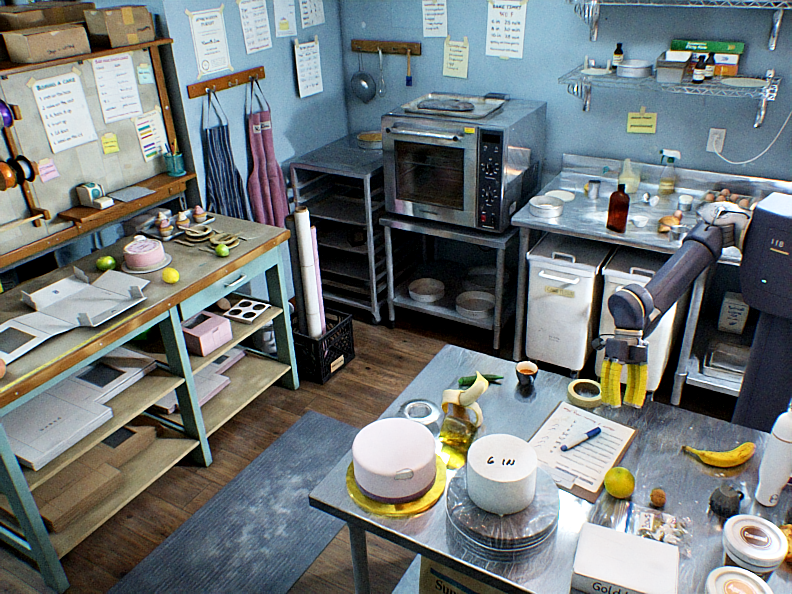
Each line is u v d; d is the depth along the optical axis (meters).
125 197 2.867
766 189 3.190
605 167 3.262
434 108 3.378
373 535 2.636
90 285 2.636
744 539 1.345
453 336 3.889
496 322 3.561
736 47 2.970
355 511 1.575
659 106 3.306
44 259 4.131
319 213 3.926
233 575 2.489
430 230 3.490
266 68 3.528
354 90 4.151
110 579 2.496
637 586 1.318
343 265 4.103
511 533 1.408
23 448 2.344
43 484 2.627
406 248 4.503
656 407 1.874
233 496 2.836
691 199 3.095
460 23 3.623
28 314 2.433
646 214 3.098
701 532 1.490
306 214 3.205
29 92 2.535
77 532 2.494
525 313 4.092
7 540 2.514
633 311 1.537
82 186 2.764
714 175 3.279
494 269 4.073
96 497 2.610
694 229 2.016
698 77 2.886
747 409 2.183
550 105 3.577
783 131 3.085
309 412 3.313
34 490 2.600
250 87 3.456
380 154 3.756
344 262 4.139
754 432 1.771
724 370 3.029
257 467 2.984
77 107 2.714
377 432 1.649
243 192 3.521
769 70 3.002
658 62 2.898
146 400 2.631
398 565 2.508
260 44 3.445
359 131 4.270
